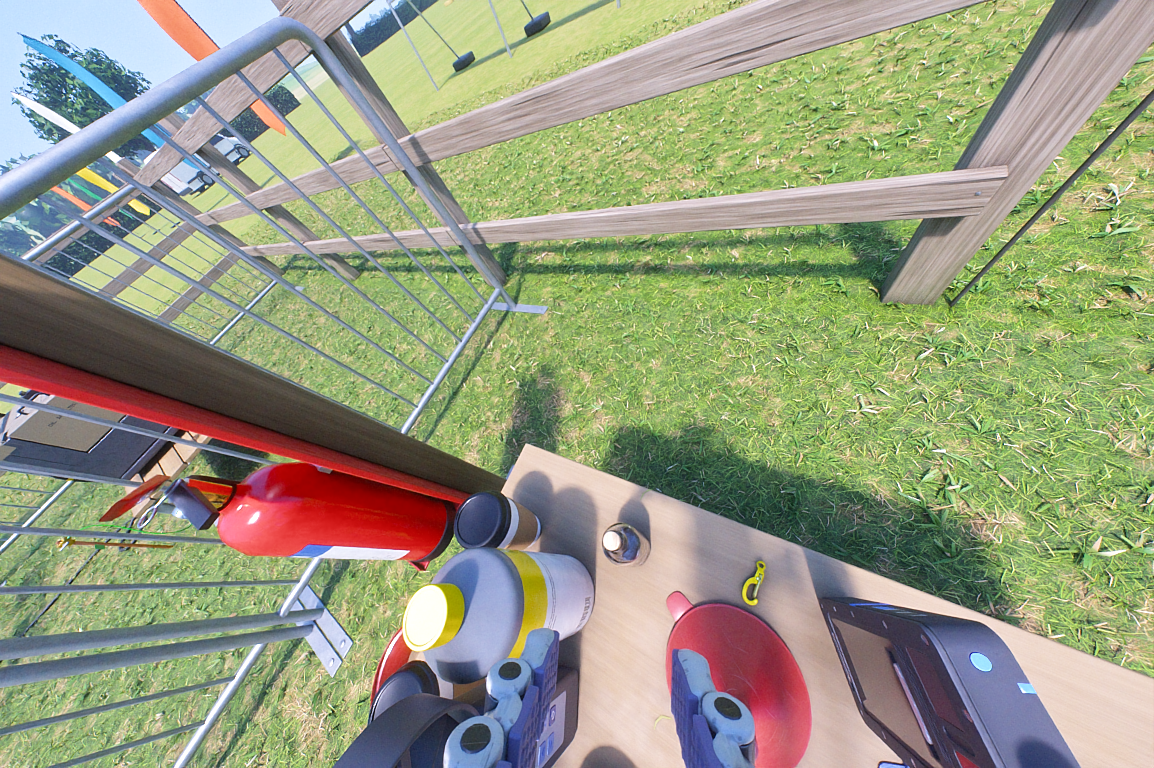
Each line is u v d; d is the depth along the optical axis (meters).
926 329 0.897
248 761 0.976
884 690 0.190
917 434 0.785
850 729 0.234
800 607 0.276
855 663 0.225
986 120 0.618
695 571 0.316
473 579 0.203
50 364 0.277
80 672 0.708
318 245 2.284
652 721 0.274
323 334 2.381
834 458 0.822
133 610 1.549
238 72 0.726
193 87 0.672
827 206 0.781
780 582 0.289
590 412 1.166
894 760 0.220
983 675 0.126
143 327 0.326
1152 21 0.452
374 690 0.713
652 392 1.114
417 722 0.149
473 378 1.501
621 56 0.699
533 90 0.828
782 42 0.582
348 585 1.169
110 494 2.293
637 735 0.273
